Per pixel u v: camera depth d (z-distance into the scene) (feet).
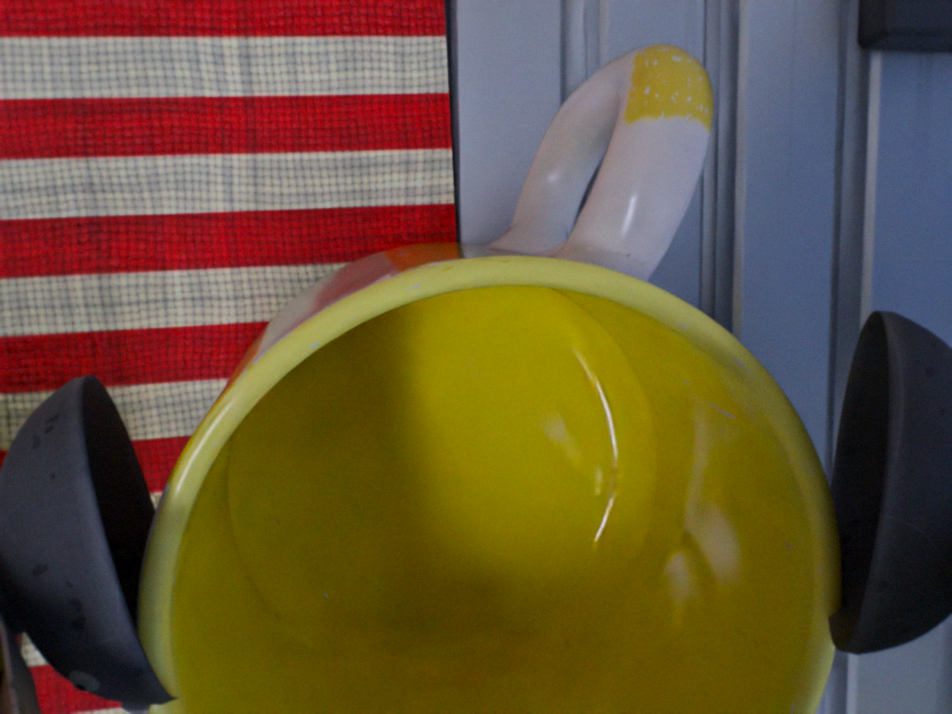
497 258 0.272
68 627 0.232
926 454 0.224
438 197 0.527
